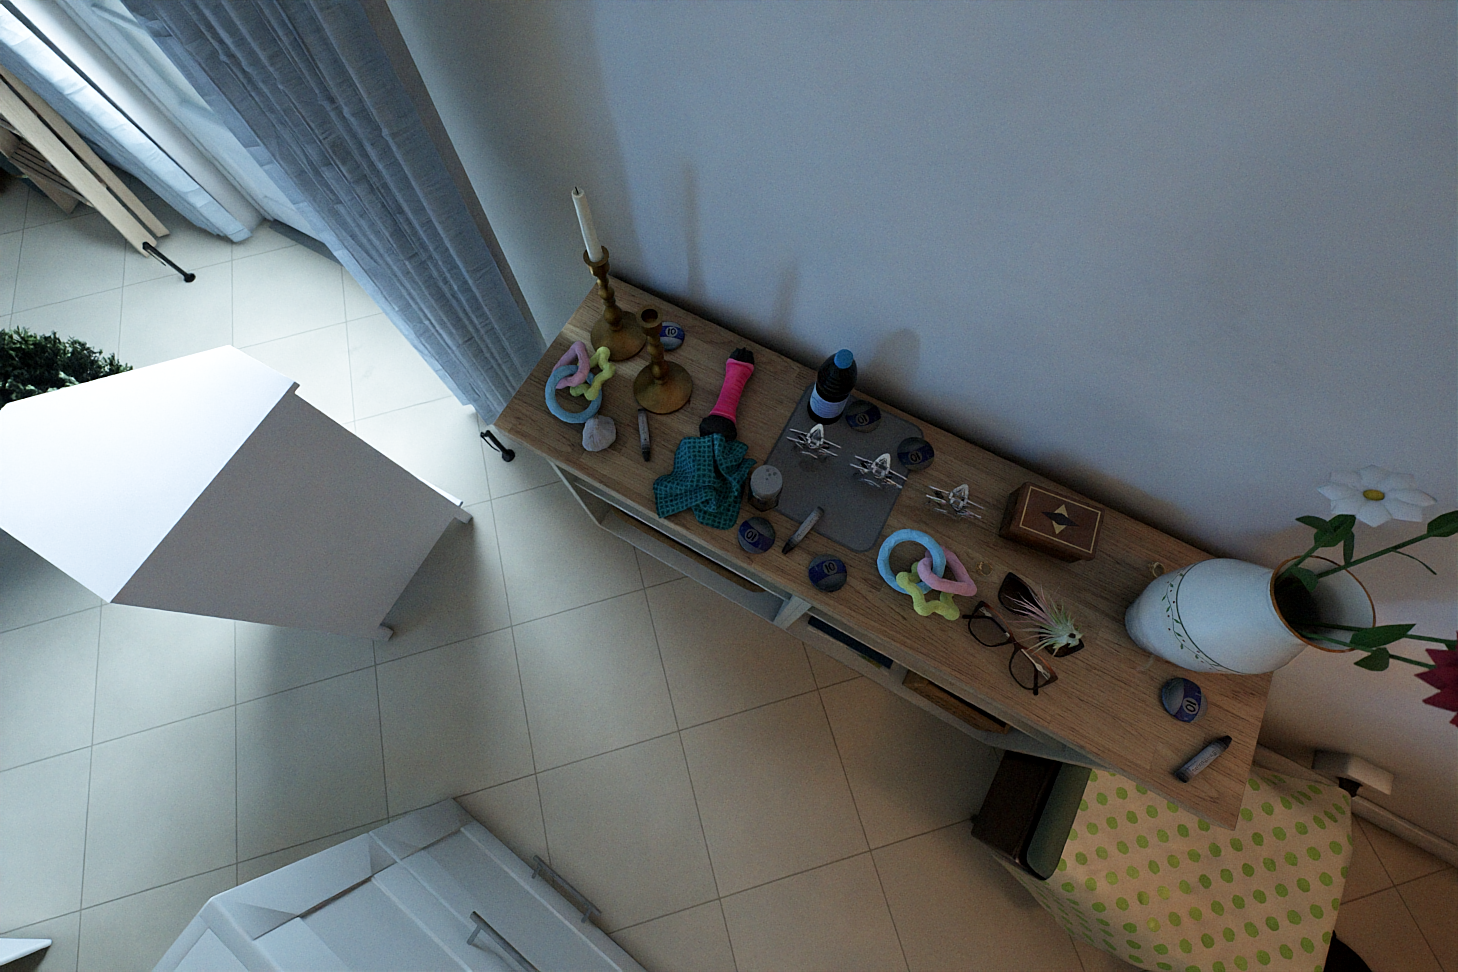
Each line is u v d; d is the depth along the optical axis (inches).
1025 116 19.55
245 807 60.42
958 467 35.73
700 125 26.80
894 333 32.18
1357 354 20.63
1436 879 54.84
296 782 61.02
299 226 82.40
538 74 29.25
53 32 59.80
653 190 32.27
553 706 62.58
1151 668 31.62
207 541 39.72
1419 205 16.36
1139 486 32.62
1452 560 26.07
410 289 45.91
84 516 37.50
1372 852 55.71
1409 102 14.77
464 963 39.72
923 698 58.33
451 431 73.68
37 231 86.84
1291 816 44.08
